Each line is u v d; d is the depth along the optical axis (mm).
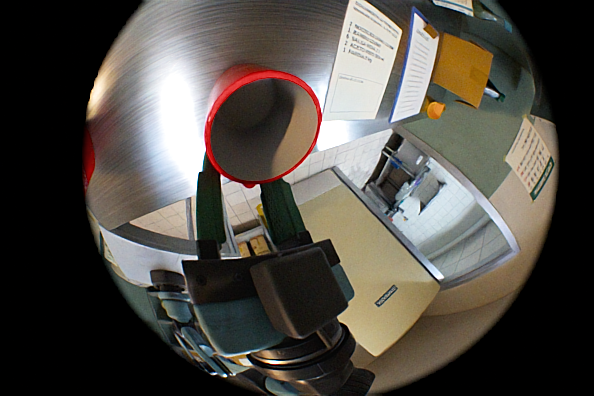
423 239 2889
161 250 165
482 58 180
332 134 268
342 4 117
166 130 100
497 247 695
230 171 90
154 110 78
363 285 966
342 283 75
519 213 231
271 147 138
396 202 2915
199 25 62
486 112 417
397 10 149
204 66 94
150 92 65
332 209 1550
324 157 1810
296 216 106
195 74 93
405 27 184
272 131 152
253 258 57
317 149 269
